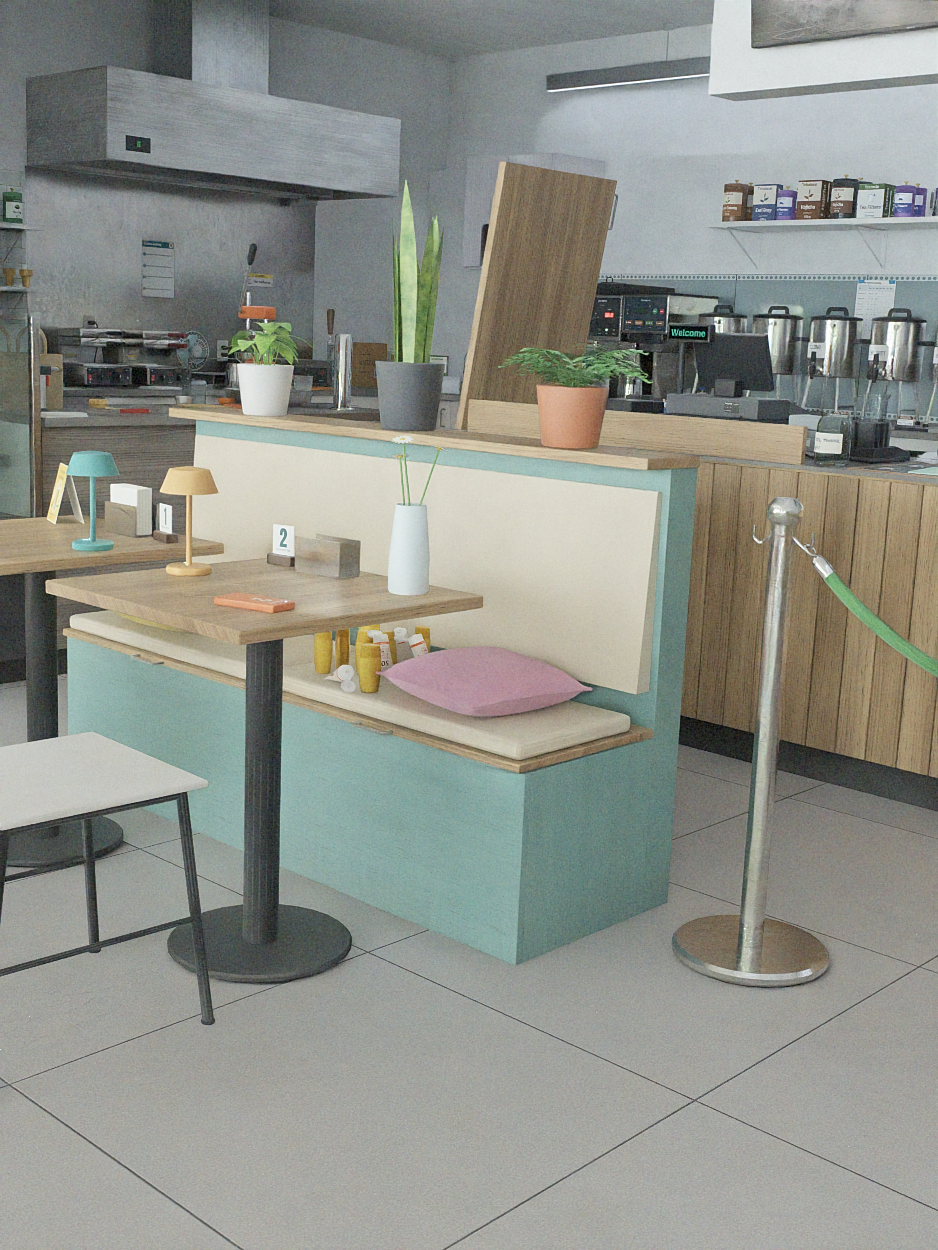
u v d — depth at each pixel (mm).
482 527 3438
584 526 3233
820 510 4207
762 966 2943
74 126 7120
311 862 3377
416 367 3504
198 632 2533
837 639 4215
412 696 3224
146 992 2784
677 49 8266
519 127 9102
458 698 3006
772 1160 2298
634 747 3148
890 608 4091
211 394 7616
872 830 3902
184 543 3404
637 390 7432
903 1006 2858
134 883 3321
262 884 2950
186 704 3644
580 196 5178
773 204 7506
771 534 2890
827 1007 2840
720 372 4838
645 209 8350
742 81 4225
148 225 8012
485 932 3015
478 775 2980
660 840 3277
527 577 3351
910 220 6906
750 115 7996
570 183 5119
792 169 7693
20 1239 2023
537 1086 2495
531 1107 2426
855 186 7153
